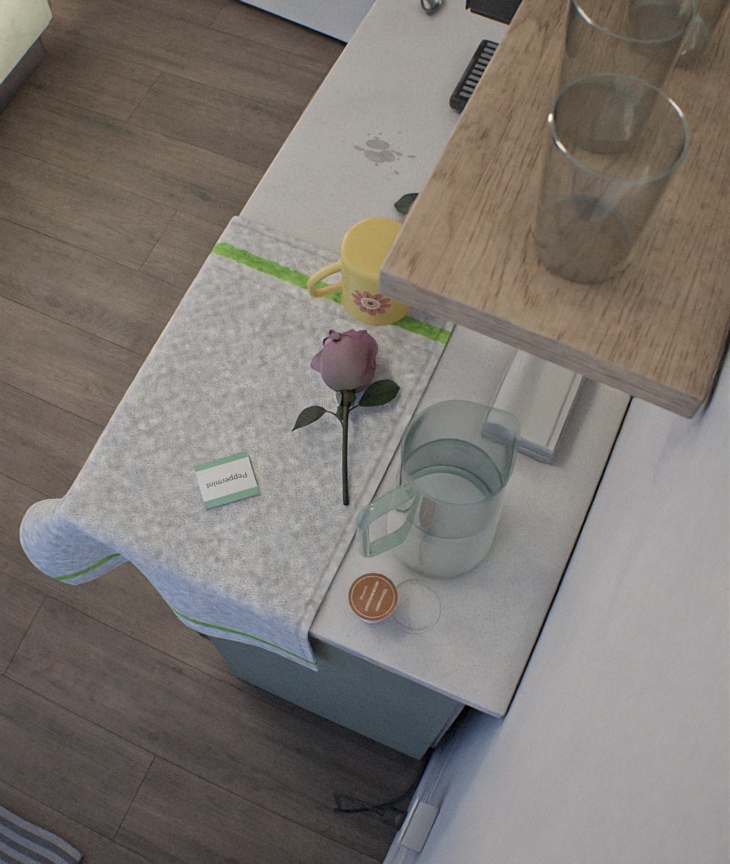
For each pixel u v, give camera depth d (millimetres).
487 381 1159
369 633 1052
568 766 511
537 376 1118
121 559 1297
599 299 572
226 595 1067
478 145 612
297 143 1286
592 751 463
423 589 1069
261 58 2496
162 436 1131
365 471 1114
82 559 1224
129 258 2273
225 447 1125
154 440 1129
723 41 649
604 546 804
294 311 1188
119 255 2276
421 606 1063
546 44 645
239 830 1817
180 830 1816
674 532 502
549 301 571
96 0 2588
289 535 1088
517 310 569
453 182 602
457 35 1358
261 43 2515
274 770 1859
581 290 574
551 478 1115
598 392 1153
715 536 400
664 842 281
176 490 1106
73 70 2491
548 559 1081
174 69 2485
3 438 2110
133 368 2169
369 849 1804
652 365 556
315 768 1860
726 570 356
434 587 1070
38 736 1880
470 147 612
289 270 1209
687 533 465
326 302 1192
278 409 1142
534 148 612
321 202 1251
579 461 1122
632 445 922
